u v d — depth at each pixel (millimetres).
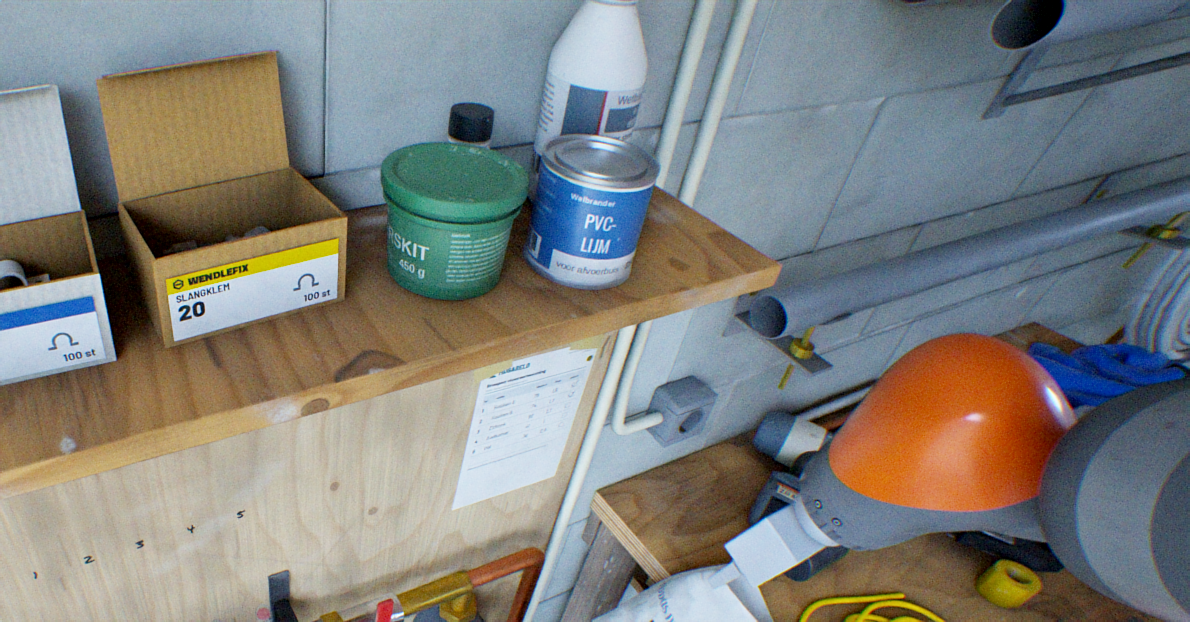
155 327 459
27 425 397
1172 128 1074
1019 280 1222
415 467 799
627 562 1065
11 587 672
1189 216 1329
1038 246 879
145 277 442
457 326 468
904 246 981
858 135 784
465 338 458
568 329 478
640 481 1043
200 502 701
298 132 527
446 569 965
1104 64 891
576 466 912
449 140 535
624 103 514
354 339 456
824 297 754
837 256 923
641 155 491
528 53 558
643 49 505
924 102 794
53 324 408
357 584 901
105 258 528
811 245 882
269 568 809
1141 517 340
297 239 442
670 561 937
